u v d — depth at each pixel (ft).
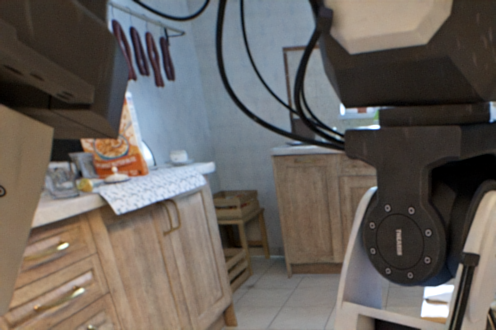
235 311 9.179
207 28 10.352
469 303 1.467
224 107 11.096
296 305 9.333
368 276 1.826
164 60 8.617
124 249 5.256
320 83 10.654
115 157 5.675
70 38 0.369
